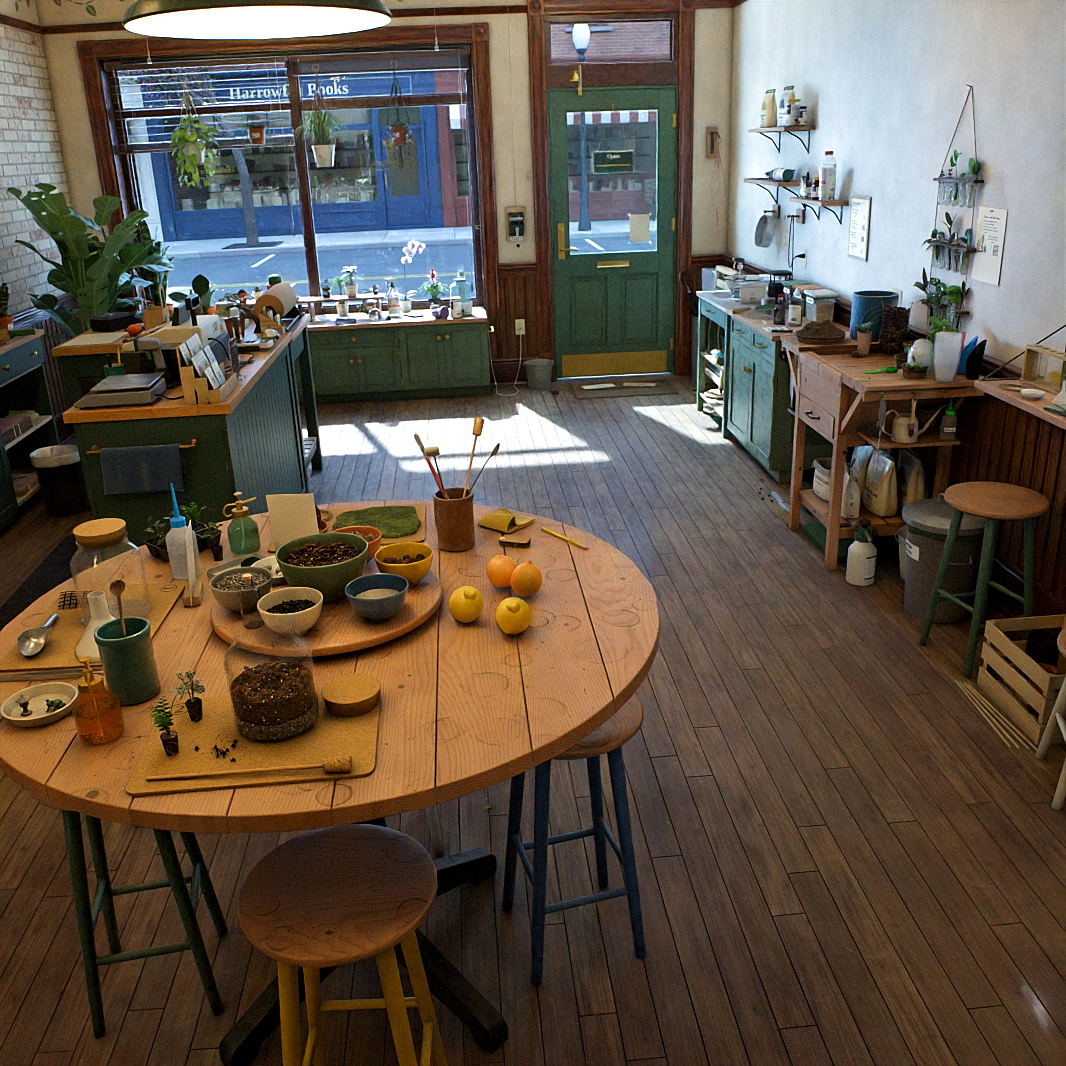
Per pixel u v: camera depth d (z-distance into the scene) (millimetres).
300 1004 2172
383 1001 1870
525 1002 2158
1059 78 3254
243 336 4826
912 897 2407
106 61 6757
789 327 5205
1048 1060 1955
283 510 2180
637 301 7617
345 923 1552
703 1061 1997
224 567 2161
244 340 4757
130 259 5975
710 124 7176
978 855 2536
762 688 3360
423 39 6810
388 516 2413
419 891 1613
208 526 2192
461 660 1755
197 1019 2140
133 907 2472
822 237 5531
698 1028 2080
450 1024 2109
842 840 2617
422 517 2422
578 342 7705
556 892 2478
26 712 1618
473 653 1778
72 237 5672
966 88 3860
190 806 1385
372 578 1883
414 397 7414
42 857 2662
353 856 1702
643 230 7435
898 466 4320
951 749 2981
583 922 2378
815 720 3163
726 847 2612
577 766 2980
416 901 1592
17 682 1734
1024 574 3333
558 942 2320
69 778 1457
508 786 2900
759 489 5245
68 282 5944
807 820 2701
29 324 6200
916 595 3765
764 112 6021
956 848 2565
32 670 1771
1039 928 2289
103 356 4951
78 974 2267
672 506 5050
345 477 5697
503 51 6895
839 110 5154
